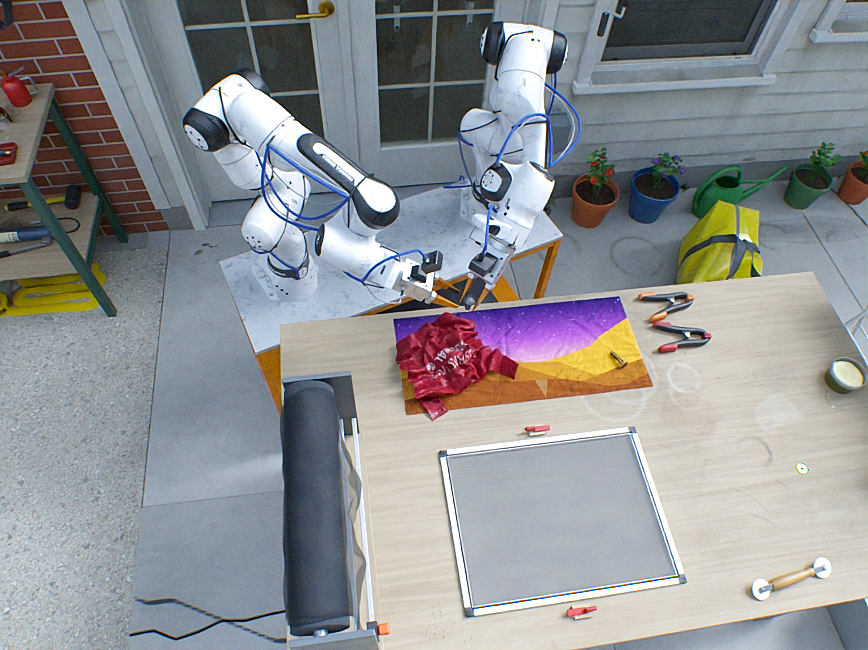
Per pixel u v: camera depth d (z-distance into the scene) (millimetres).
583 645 1314
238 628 2086
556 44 1535
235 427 2484
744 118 2957
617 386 1656
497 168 1438
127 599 2123
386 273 1360
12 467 2363
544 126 1510
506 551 1417
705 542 1439
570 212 3175
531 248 2091
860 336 2813
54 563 2178
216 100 1366
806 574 1384
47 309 2759
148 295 2819
